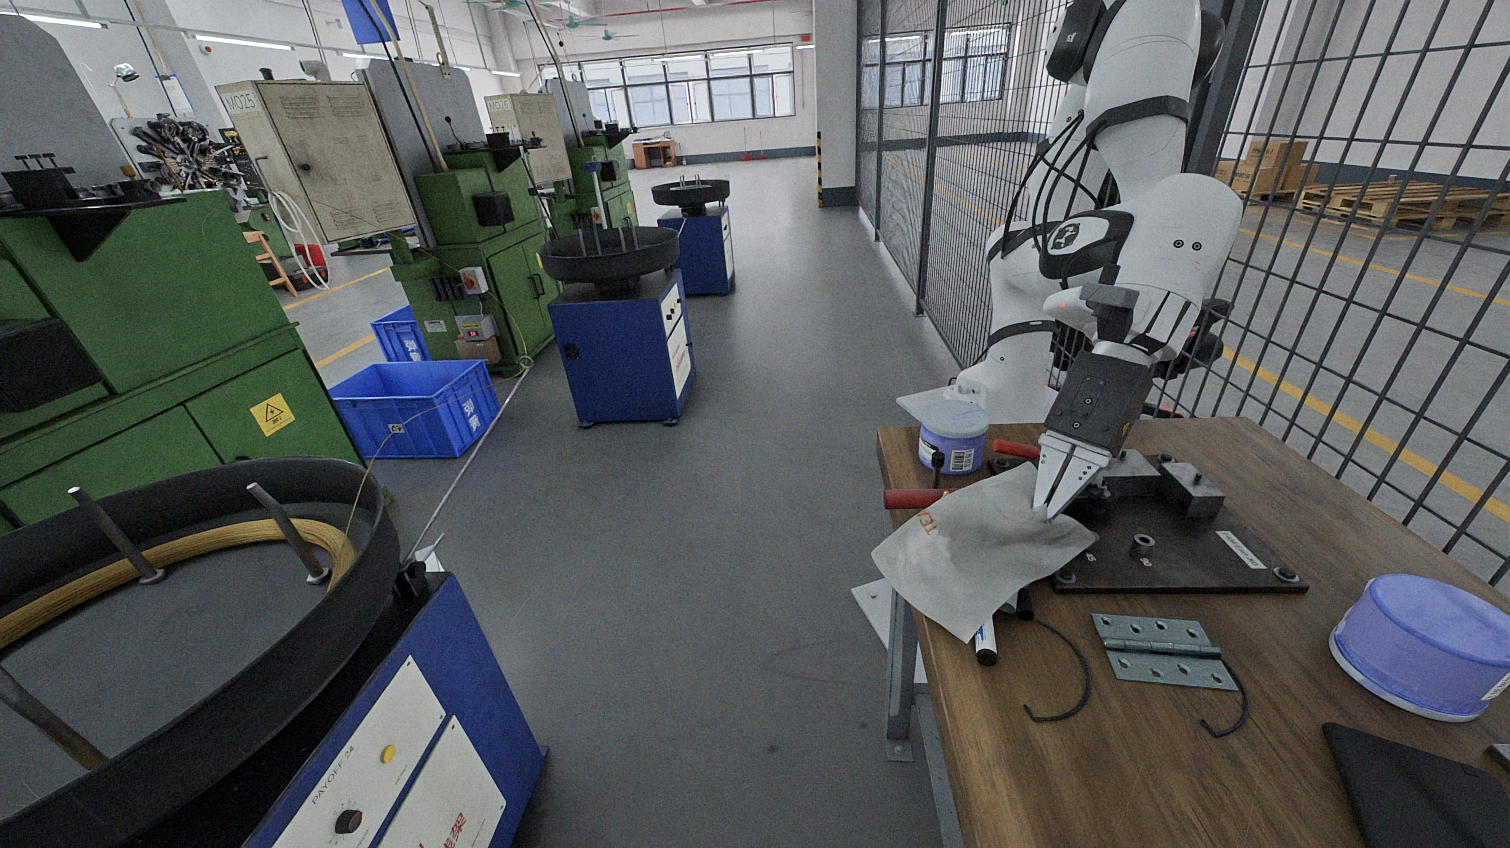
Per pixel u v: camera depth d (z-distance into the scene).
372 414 2.387
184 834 0.605
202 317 1.547
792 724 1.287
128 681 0.672
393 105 2.622
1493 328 2.880
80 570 0.839
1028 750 0.456
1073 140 0.856
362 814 0.738
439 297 2.964
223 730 0.543
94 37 6.670
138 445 1.376
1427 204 4.890
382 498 0.793
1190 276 0.513
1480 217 0.603
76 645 0.728
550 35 15.346
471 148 2.946
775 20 14.885
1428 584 0.482
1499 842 0.370
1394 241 4.399
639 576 1.740
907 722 1.200
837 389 2.791
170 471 1.443
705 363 3.203
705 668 1.434
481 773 0.992
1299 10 6.481
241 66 8.415
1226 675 0.498
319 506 0.951
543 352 3.546
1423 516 1.731
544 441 2.535
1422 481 1.875
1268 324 3.130
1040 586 0.606
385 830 0.779
